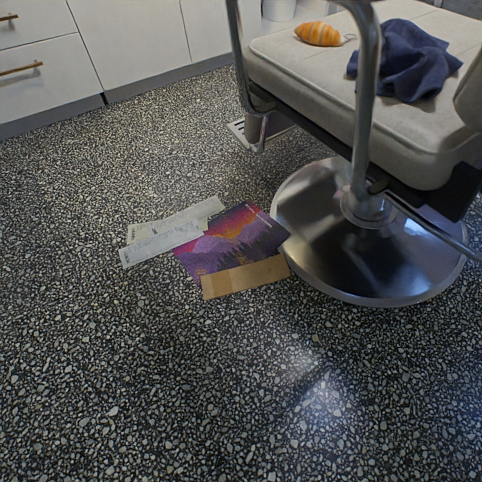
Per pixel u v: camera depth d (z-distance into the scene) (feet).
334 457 2.111
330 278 2.870
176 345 2.570
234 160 4.028
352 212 3.174
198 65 5.385
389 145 1.606
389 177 1.780
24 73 3.862
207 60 5.433
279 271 2.974
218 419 2.246
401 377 2.423
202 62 5.398
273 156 4.080
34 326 2.666
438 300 2.824
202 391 2.359
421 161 1.514
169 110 4.752
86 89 4.362
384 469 2.072
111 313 2.740
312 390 2.365
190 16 4.660
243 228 3.324
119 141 4.270
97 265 3.044
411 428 2.215
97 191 3.673
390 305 2.740
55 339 2.598
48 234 3.278
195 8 4.641
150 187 3.717
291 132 4.409
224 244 3.201
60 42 3.908
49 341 2.588
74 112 4.632
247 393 2.351
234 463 2.090
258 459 2.103
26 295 2.845
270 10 5.949
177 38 4.719
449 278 2.896
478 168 1.543
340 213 3.234
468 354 2.531
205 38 4.974
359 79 1.280
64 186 3.724
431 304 2.800
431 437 2.182
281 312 2.750
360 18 1.156
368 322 2.695
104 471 2.062
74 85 4.249
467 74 1.257
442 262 2.975
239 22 1.818
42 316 2.722
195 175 3.849
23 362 2.485
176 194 3.646
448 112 1.638
